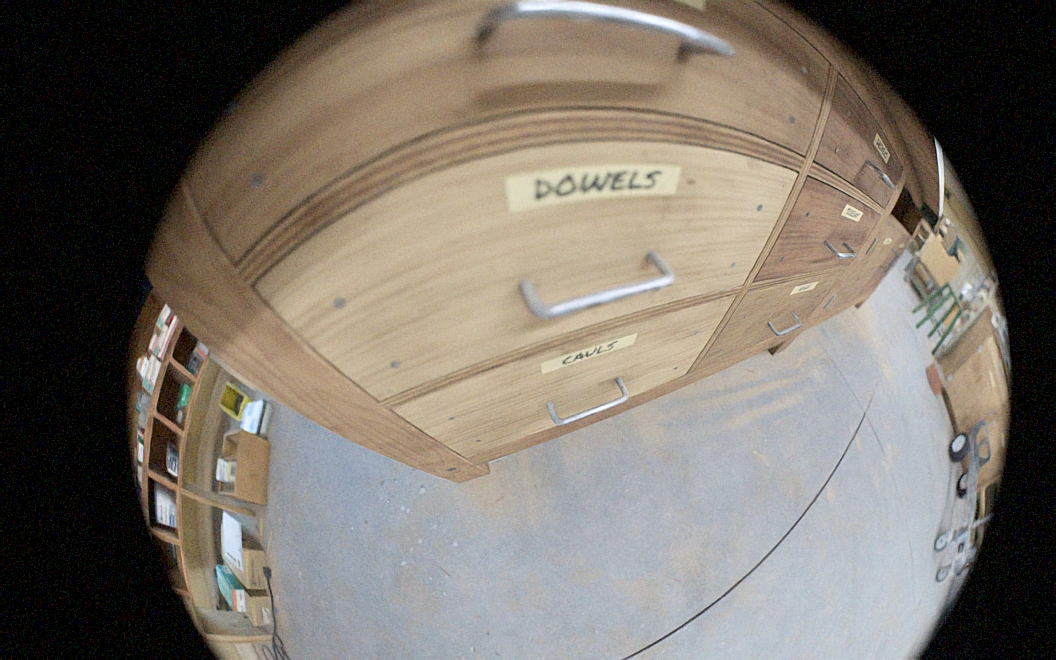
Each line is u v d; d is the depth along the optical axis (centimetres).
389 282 14.2
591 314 25.4
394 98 5.3
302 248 8.9
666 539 54.6
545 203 14.0
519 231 15.2
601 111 9.4
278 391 15.1
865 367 73.9
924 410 60.5
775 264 28.1
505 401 34.1
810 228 22.6
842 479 55.4
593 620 46.6
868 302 95.2
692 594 47.8
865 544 43.0
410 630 42.8
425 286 15.8
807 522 51.7
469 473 56.2
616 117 9.9
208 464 50.0
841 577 40.5
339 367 17.5
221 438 62.4
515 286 19.1
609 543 55.0
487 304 19.6
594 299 18.0
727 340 45.6
